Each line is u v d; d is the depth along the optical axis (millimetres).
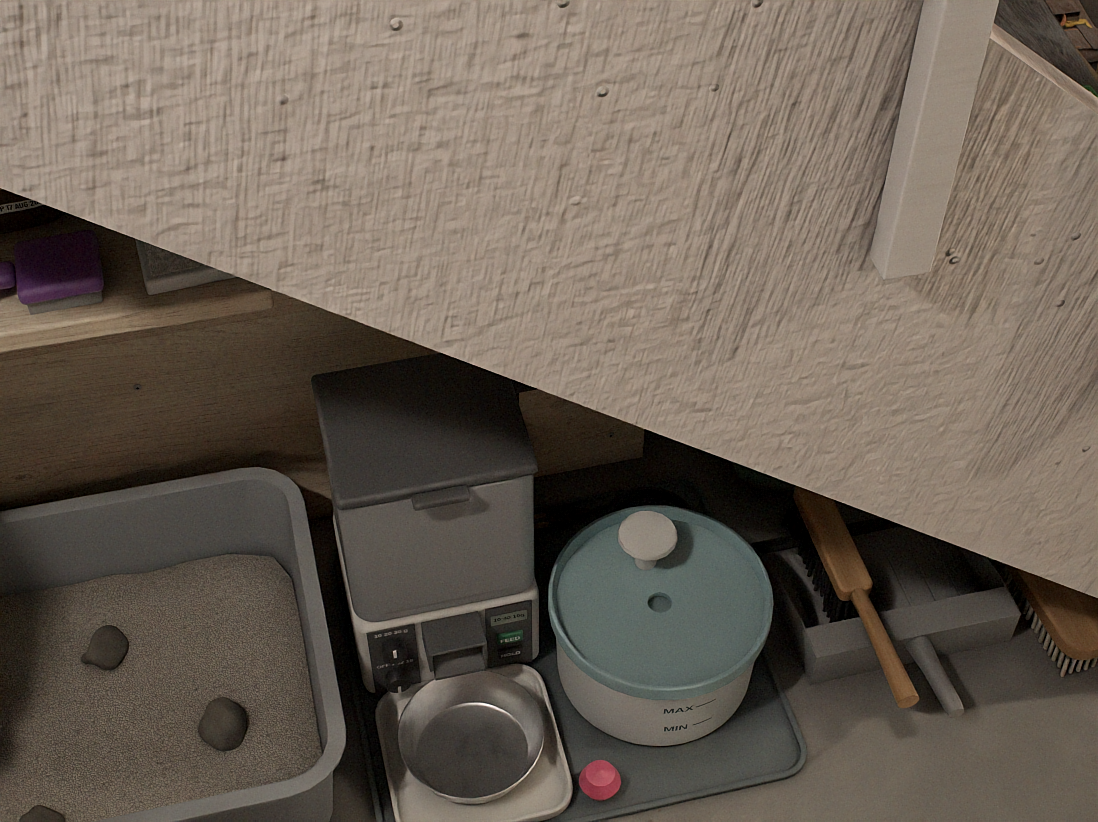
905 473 1162
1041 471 1205
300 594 1523
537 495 1740
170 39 746
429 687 1520
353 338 1529
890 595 1650
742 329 1000
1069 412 1157
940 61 840
